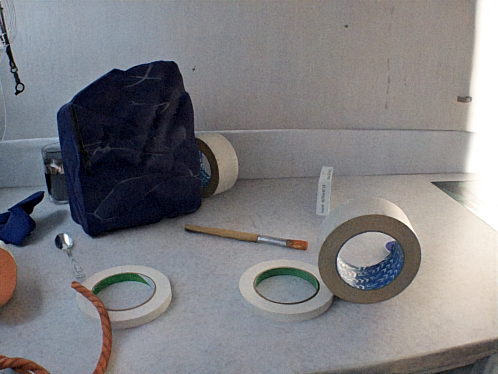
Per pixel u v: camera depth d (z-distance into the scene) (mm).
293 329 426
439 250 582
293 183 856
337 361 378
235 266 549
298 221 683
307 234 638
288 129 859
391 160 900
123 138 589
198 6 756
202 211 719
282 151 865
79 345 389
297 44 803
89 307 433
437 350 382
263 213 713
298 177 892
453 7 802
